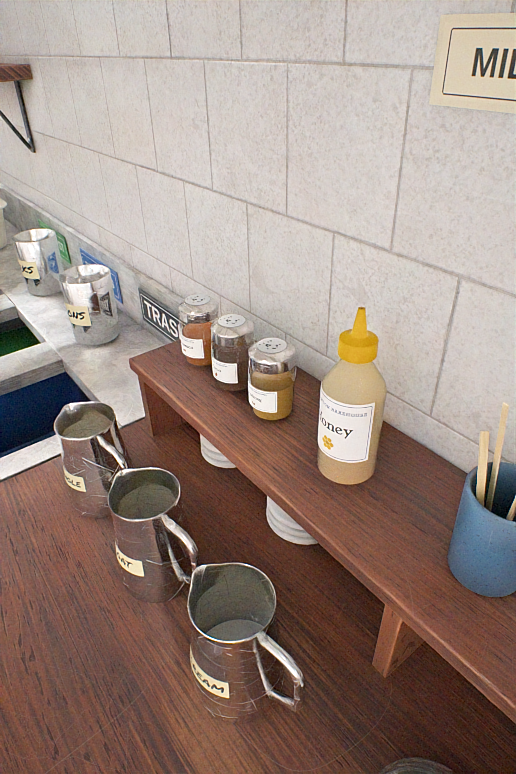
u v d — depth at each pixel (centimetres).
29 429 133.0
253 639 39.0
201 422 59.6
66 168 111.8
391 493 49.9
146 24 67.8
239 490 68.1
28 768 42.3
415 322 50.5
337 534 46.0
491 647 37.2
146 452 74.6
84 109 93.2
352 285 55.6
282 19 49.5
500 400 46.0
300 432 57.7
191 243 80.0
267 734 44.2
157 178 81.0
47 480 70.3
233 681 41.3
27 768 42.3
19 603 55.1
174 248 85.2
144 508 57.6
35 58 103.1
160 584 53.0
